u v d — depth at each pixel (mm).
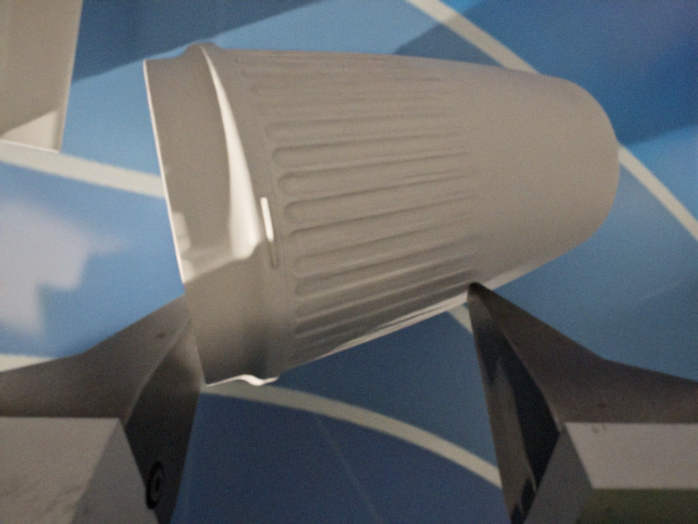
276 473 205
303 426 206
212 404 192
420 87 125
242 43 178
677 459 73
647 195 250
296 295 107
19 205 163
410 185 114
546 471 85
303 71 116
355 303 116
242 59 114
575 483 74
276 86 109
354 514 220
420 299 129
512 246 137
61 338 172
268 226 97
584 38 225
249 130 98
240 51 119
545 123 138
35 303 168
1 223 162
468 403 231
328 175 106
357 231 109
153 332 107
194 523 197
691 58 247
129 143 171
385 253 114
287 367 127
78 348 174
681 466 72
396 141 114
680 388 88
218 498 198
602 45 229
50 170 164
